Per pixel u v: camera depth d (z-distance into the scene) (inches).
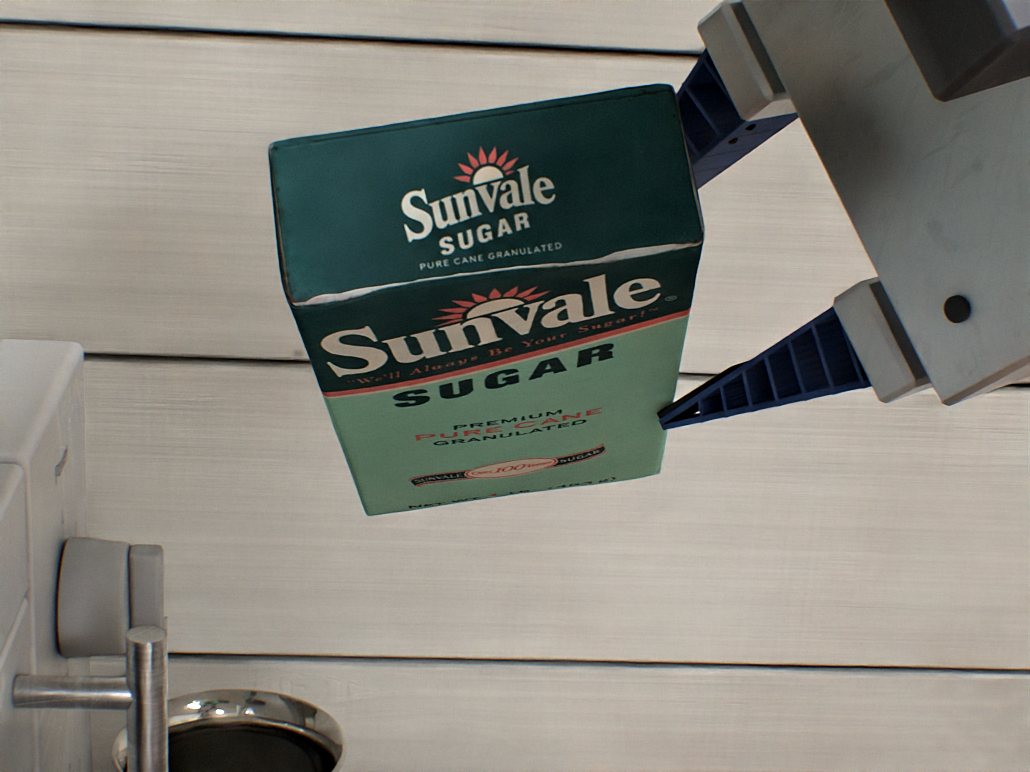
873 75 16.06
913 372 16.60
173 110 29.71
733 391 18.75
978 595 33.56
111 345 30.96
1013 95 15.08
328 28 29.43
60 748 24.97
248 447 31.70
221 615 32.70
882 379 16.76
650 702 33.85
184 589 32.49
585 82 30.00
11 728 21.40
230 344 31.09
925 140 15.80
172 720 29.20
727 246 31.07
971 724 34.45
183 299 30.77
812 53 16.49
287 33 29.46
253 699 29.68
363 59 29.64
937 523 33.03
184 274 30.63
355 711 33.51
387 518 32.30
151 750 21.72
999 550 33.29
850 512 32.84
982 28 11.38
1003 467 32.75
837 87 16.37
